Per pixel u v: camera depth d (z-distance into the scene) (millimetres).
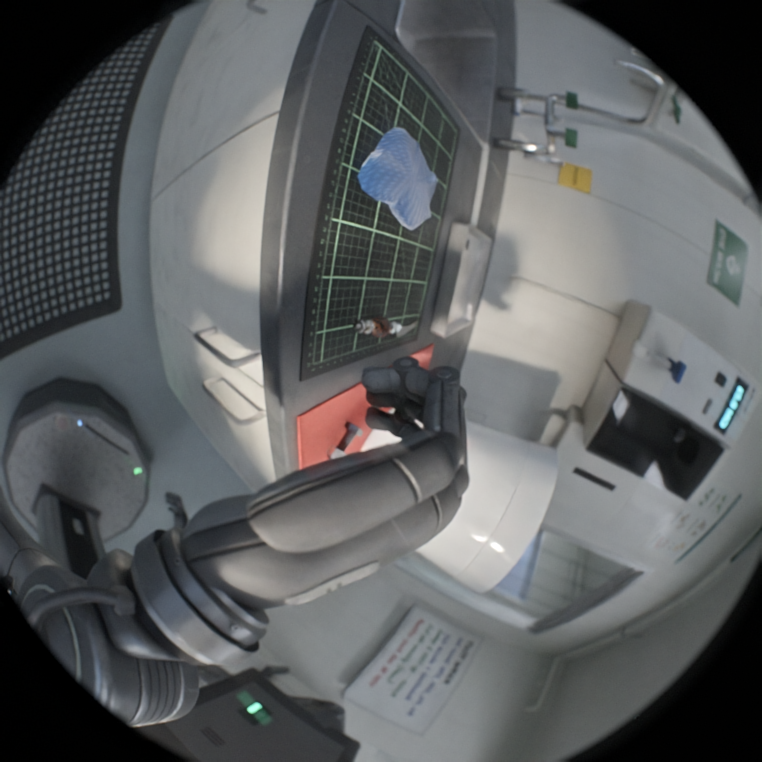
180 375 593
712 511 331
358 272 245
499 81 289
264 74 141
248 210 222
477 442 362
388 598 1543
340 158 162
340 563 80
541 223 541
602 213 427
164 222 407
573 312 578
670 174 235
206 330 330
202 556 62
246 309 276
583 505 602
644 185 310
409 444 92
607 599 668
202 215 285
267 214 166
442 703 796
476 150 339
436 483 87
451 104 227
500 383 775
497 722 585
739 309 213
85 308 478
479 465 332
